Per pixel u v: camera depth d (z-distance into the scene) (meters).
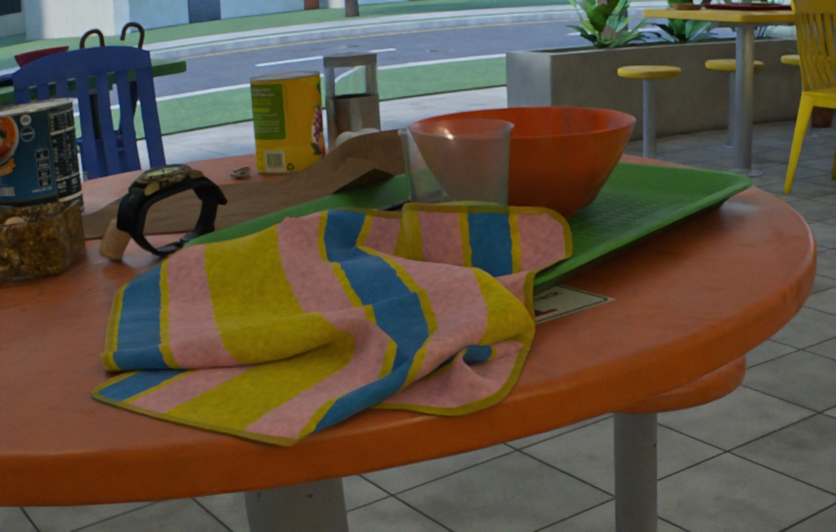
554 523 2.033
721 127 6.446
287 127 1.111
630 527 1.613
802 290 0.774
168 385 0.569
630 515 1.605
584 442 2.358
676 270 0.771
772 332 0.724
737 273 0.766
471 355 0.576
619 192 0.986
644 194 0.978
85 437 0.510
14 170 0.920
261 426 0.516
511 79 5.704
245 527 2.000
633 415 1.541
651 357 0.621
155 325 0.663
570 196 0.855
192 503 2.083
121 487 0.502
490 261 0.716
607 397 0.605
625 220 0.883
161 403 0.545
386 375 0.568
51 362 0.609
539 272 0.679
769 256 0.809
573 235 0.836
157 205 1.006
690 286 0.735
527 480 2.192
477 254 0.714
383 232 0.770
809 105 4.532
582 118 0.947
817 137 6.205
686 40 6.227
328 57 1.146
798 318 3.139
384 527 2.010
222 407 0.540
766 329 0.715
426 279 0.654
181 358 0.584
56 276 0.787
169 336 0.642
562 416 0.588
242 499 2.102
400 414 0.539
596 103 5.743
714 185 0.977
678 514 2.069
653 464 1.587
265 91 1.094
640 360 0.615
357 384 0.562
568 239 0.723
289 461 0.521
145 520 2.016
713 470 2.240
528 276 0.646
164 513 2.043
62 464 0.493
